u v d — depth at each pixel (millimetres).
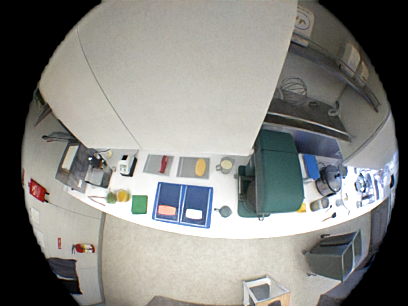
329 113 450
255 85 234
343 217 758
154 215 865
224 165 970
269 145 556
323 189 820
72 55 104
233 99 276
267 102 268
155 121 359
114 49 150
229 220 863
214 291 1229
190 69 217
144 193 954
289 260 1351
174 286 1254
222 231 829
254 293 1014
